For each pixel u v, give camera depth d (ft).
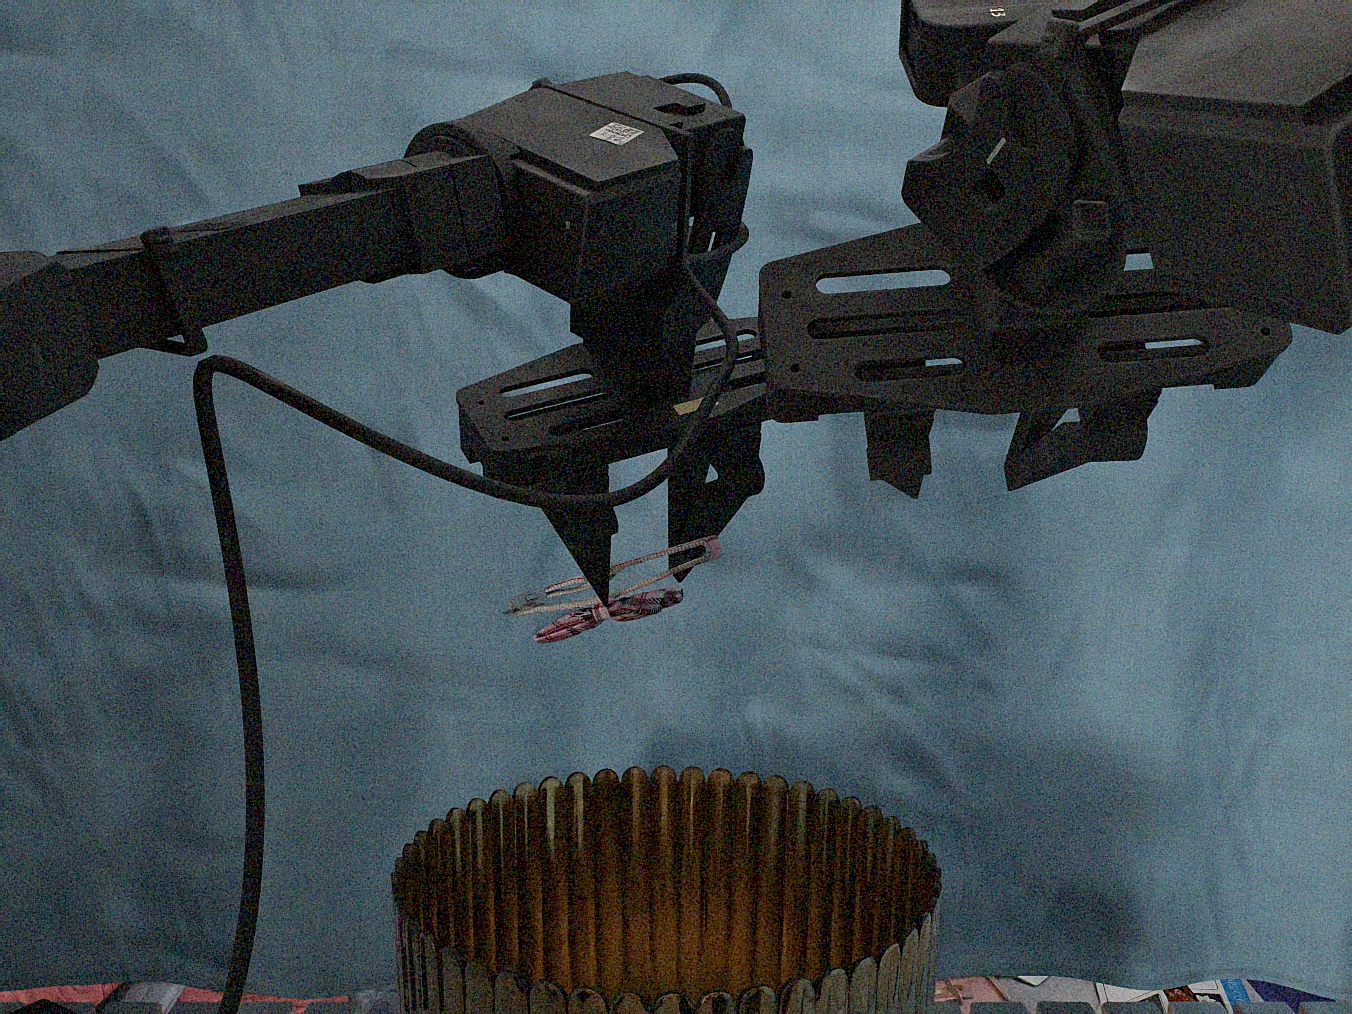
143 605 2.696
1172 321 1.247
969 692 2.757
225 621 2.666
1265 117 0.655
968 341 1.245
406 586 2.687
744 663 2.722
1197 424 2.636
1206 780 2.764
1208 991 4.655
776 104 2.560
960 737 2.769
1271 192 0.670
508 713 2.688
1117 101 0.853
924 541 2.672
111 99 2.547
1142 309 1.312
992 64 0.949
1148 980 2.803
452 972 1.700
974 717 2.768
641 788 2.392
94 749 2.734
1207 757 2.756
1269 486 2.689
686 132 1.366
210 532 2.644
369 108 2.539
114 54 2.533
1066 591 2.737
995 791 2.798
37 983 2.792
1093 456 1.358
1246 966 2.852
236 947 0.975
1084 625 2.744
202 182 2.547
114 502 2.667
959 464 2.672
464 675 2.690
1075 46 0.796
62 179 2.560
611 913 2.408
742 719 2.740
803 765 2.734
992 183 1.076
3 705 2.694
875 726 2.717
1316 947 2.781
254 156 2.522
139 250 0.978
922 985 1.815
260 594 2.645
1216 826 2.791
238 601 0.991
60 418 2.624
